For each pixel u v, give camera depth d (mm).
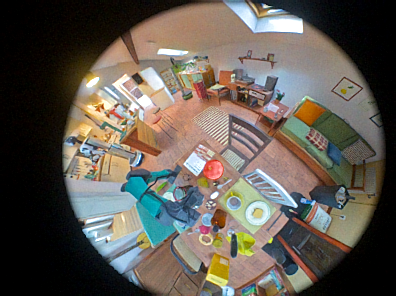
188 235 401
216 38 717
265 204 429
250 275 505
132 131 863
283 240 597
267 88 1159
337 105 537
